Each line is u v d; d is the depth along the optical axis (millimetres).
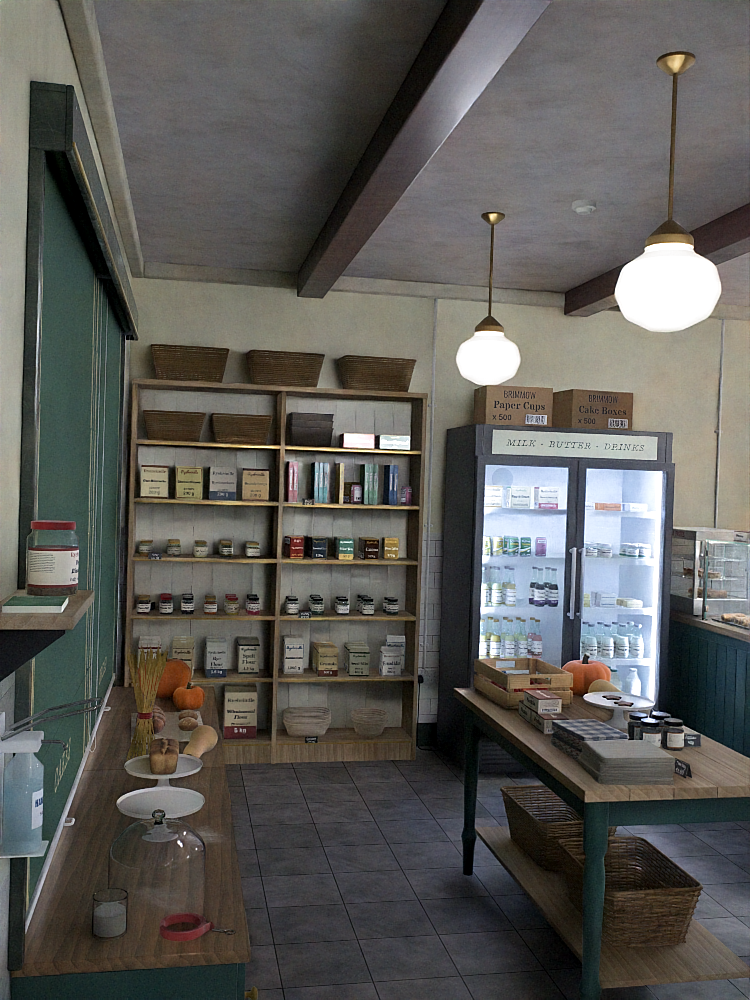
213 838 2880
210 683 5848
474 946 3483
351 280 5900
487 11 2254
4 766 1971
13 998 2109
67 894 2465
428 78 2682
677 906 3103
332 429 5754
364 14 2599
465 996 3139
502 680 3821
